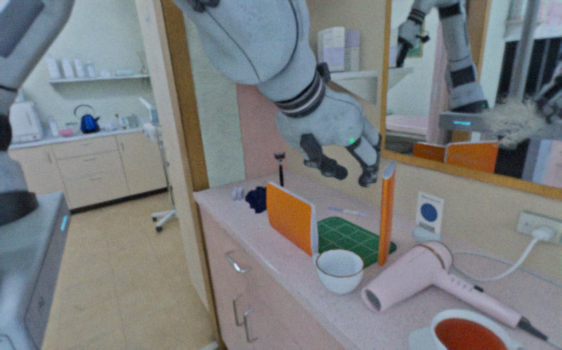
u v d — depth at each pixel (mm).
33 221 606
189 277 2081
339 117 349
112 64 3376
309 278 672
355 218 925
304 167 1306
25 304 385
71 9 641
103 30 3256
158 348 1547
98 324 1726
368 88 873
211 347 1531
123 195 3374
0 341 350
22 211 628
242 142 1271
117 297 1932
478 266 676
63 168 3012
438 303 580
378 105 901
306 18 279
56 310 1854
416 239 786
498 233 700
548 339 492
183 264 2230
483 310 536
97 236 2718
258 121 1280
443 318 476
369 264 701
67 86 3212
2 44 581
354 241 797
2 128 655
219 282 1255
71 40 3134
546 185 593
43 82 3100
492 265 676
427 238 765
